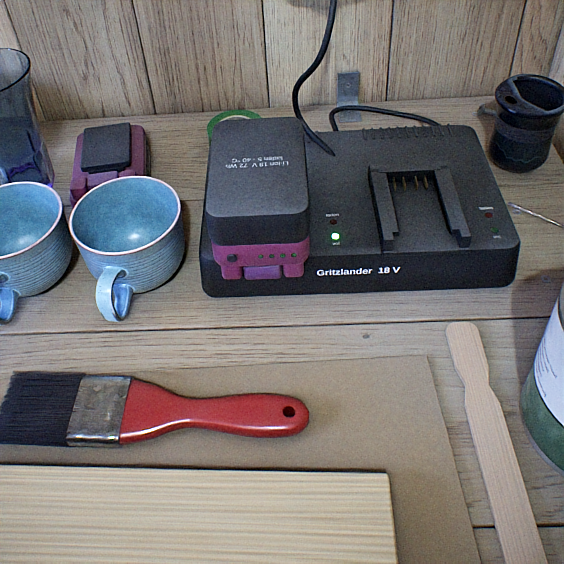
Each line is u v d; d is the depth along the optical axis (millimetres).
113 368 501
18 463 445
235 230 450
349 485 398
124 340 520
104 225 571
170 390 478
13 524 397
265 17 677
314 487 399
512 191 611
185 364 499
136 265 504
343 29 684
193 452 441
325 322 518
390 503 389
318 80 728
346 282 521
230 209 446
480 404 450
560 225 570
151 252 501
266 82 731
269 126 514
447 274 513
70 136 739
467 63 709
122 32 692
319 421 450
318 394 466
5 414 461
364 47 698
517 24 676
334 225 527
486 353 484
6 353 520
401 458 426
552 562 376
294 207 442
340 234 519
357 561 366
